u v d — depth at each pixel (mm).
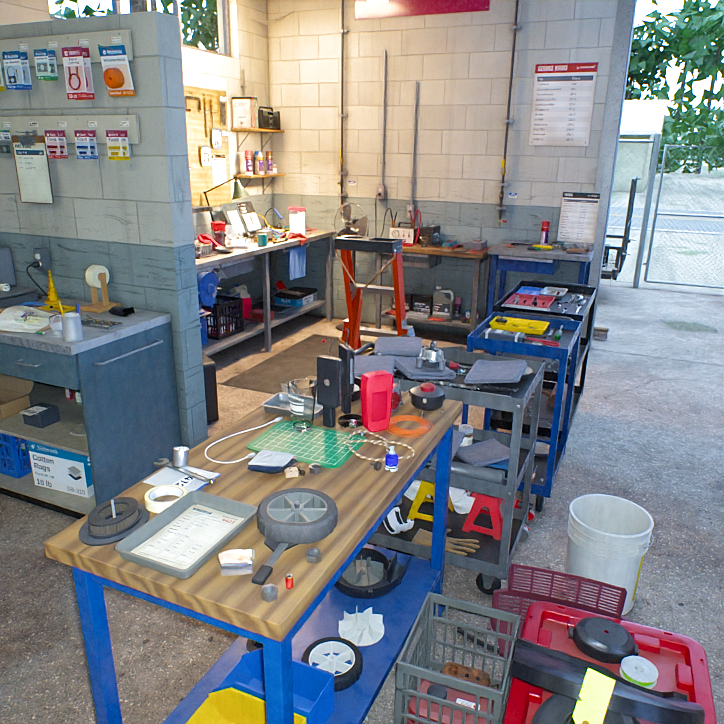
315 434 1914
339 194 6105
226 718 1715
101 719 1551
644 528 2434
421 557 2751
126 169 2933
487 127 5412
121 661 2170
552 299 3806
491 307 5379
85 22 2793
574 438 3912
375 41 5588
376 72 5663
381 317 5955
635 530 2490
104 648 1491
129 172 2931
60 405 3261
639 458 3668
